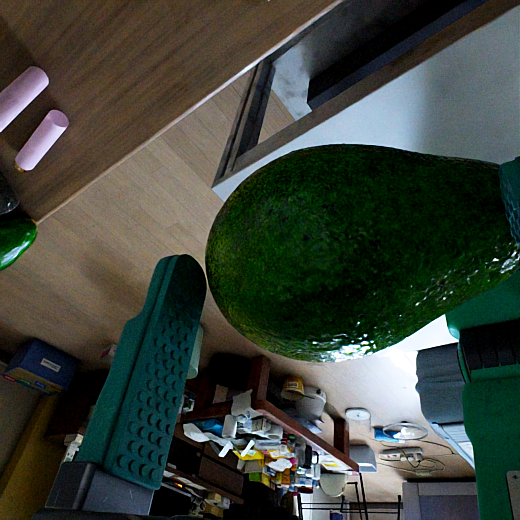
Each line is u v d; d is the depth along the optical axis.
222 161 0.689
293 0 0.309
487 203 0.114
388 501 4.205
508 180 0.096
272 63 0.925
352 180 0.117
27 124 0.431
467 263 0.115
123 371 0.119
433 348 1.457
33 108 0.415
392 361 2.115
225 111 1.198
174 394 0.127
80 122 0.420
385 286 0.113
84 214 1.624
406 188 0.115
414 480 3.553
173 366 0.129
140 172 1.419
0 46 0.371
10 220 0.522
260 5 0.315
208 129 1.252
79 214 1.628
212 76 0.363
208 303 1.967
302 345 0.127
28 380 2.594
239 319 0.134
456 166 0.121
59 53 0.368
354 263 0.112
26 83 0.364
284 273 0.117
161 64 0.361
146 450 0.111
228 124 1.229
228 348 2.273
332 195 0.115
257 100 0.803
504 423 0.411
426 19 0.747
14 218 0.527
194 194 1.458
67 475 0.101
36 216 0.540
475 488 3.183
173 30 0.338
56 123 0.404
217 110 1.200
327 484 2.594
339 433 2.726
